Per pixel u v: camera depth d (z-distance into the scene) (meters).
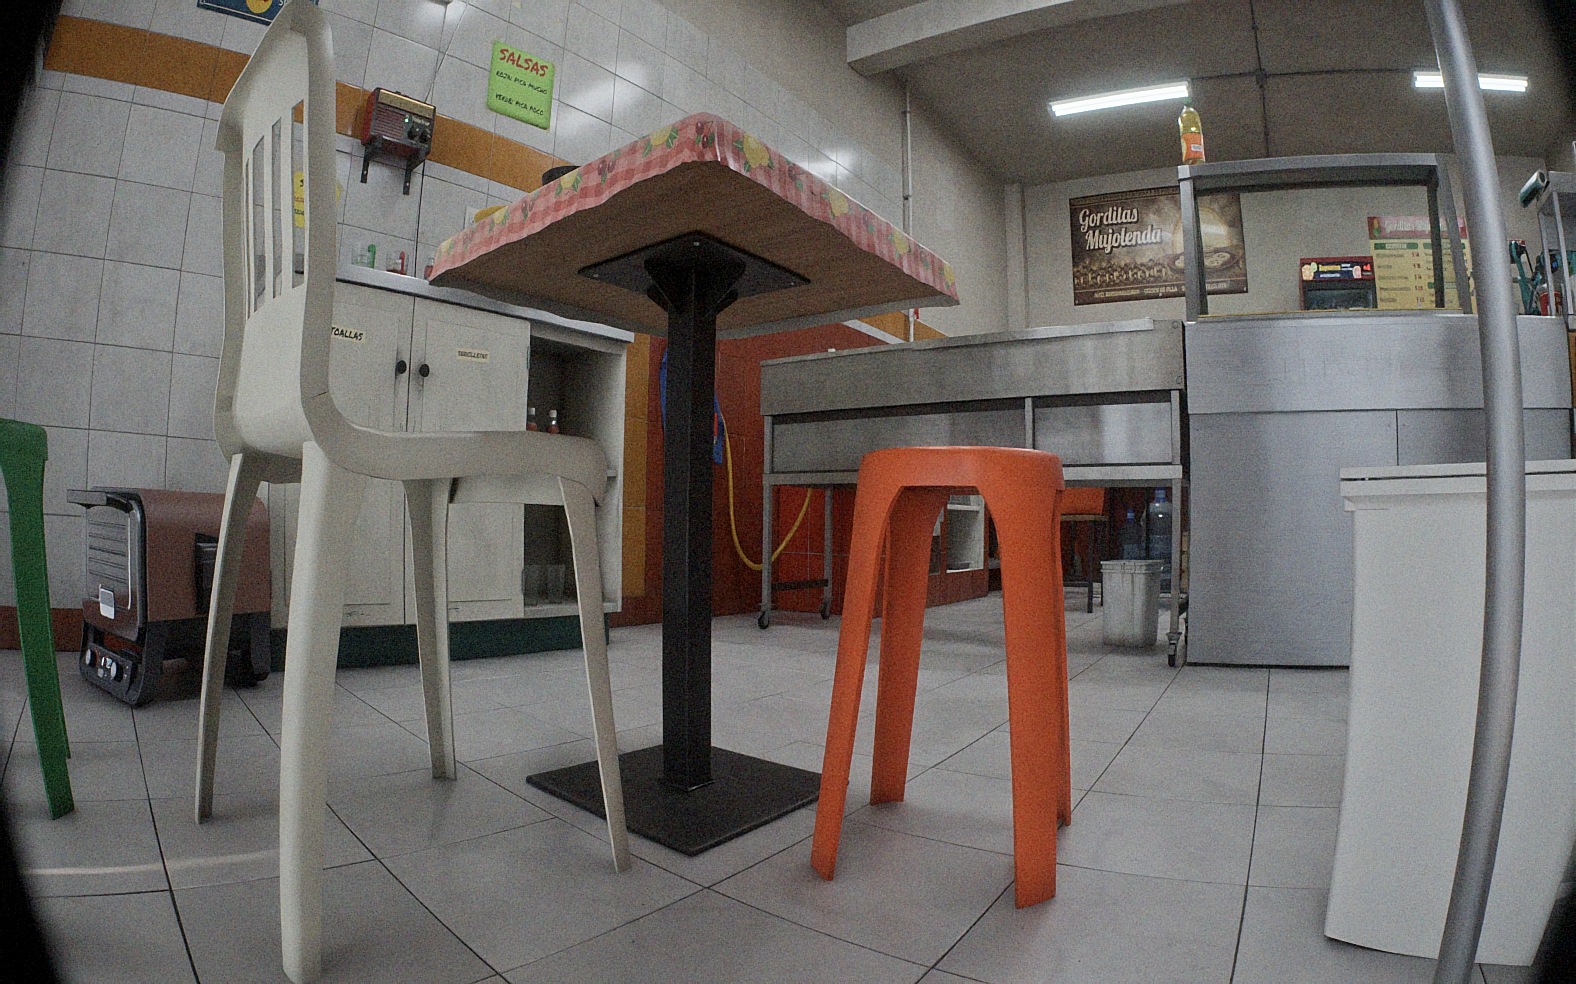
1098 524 4.172
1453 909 0.230
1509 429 0.225
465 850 0.956
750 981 0.725
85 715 1.000
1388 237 5.045
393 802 1.074
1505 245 0.225
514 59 2.803
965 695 2.110
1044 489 0.968
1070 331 2.624
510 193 2.831
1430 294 4.794
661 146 0.905
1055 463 0.998
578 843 1.041
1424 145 4.640
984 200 6.834
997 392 2.798
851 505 3.981
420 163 2.397
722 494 3.883
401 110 2.296
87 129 1.362
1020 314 7.164
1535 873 0.421
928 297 1.465
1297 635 2.122
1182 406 2.503
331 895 0.741
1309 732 1.431
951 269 1.407
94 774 0.785
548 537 3.004
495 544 2.355
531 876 0.914
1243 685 1.991
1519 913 0.429
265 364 0.741
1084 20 4.492
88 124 1.363
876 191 5.173
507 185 2.820
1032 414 2.743
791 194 0.993
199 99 1.717
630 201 1.026
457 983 0.642
